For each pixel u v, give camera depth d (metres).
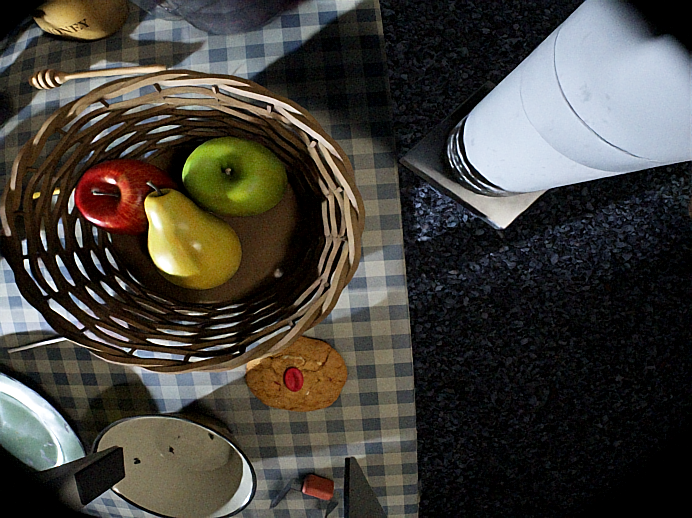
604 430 1.102
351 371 0.332
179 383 0.336
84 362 0.337
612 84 0.097
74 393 0.340
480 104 0.222
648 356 1.087
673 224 1.053
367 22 0.309
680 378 1.084
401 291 0.326
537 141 0.165
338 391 0.325
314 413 0.336
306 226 0.312
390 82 1.041
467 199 0.302
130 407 0.340
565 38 0.119
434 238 1.069
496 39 1.028
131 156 0.297
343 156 0.238
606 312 1.071
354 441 0.337
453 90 1.039
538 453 1.115
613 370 1.084
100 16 0.272
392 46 1.034
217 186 0.250
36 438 0.339
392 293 0.326
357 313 0.328
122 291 0.301
